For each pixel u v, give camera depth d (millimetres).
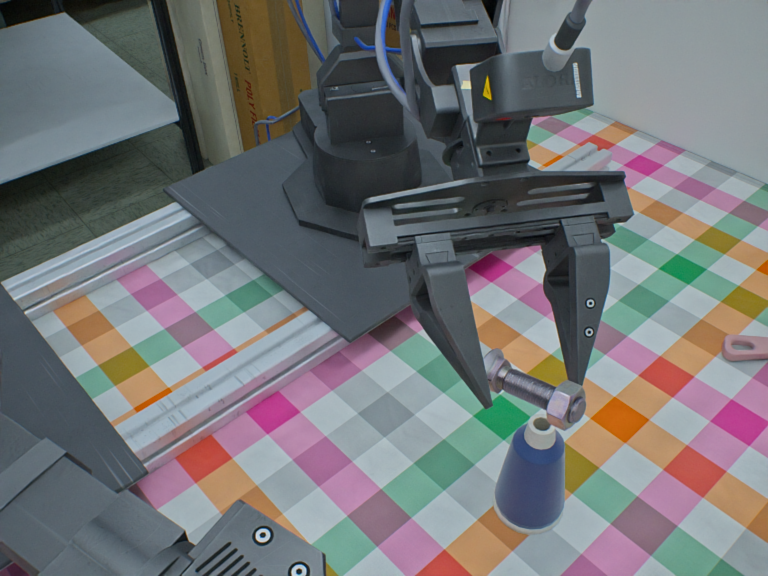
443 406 741
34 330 773
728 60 970
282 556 284
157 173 2398
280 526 293
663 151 1080
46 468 316
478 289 869
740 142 1011
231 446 712
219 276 901
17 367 735
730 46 960
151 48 3126
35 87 2378
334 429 724
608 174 408
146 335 829
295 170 970
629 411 729
